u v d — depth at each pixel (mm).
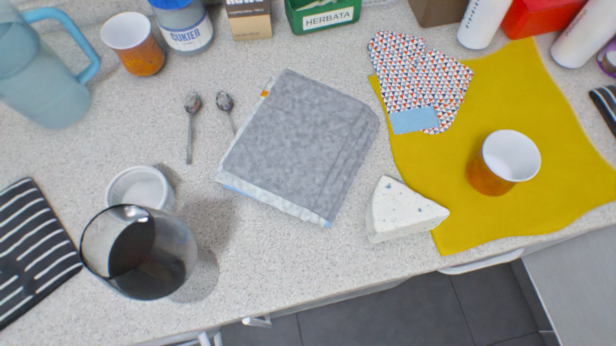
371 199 516
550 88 670
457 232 560
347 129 562
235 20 666
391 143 622
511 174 580
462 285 1397
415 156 613
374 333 1327
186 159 608
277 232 560
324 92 591
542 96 663
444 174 600
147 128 633
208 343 847
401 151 616
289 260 543
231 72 683
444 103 653
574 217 571
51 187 588
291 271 537
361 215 572
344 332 1328
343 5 680
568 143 624
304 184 525
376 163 608
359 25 731
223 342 1313
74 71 682
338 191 542
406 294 1382
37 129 631
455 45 712
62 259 528
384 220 498
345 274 536
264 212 573
